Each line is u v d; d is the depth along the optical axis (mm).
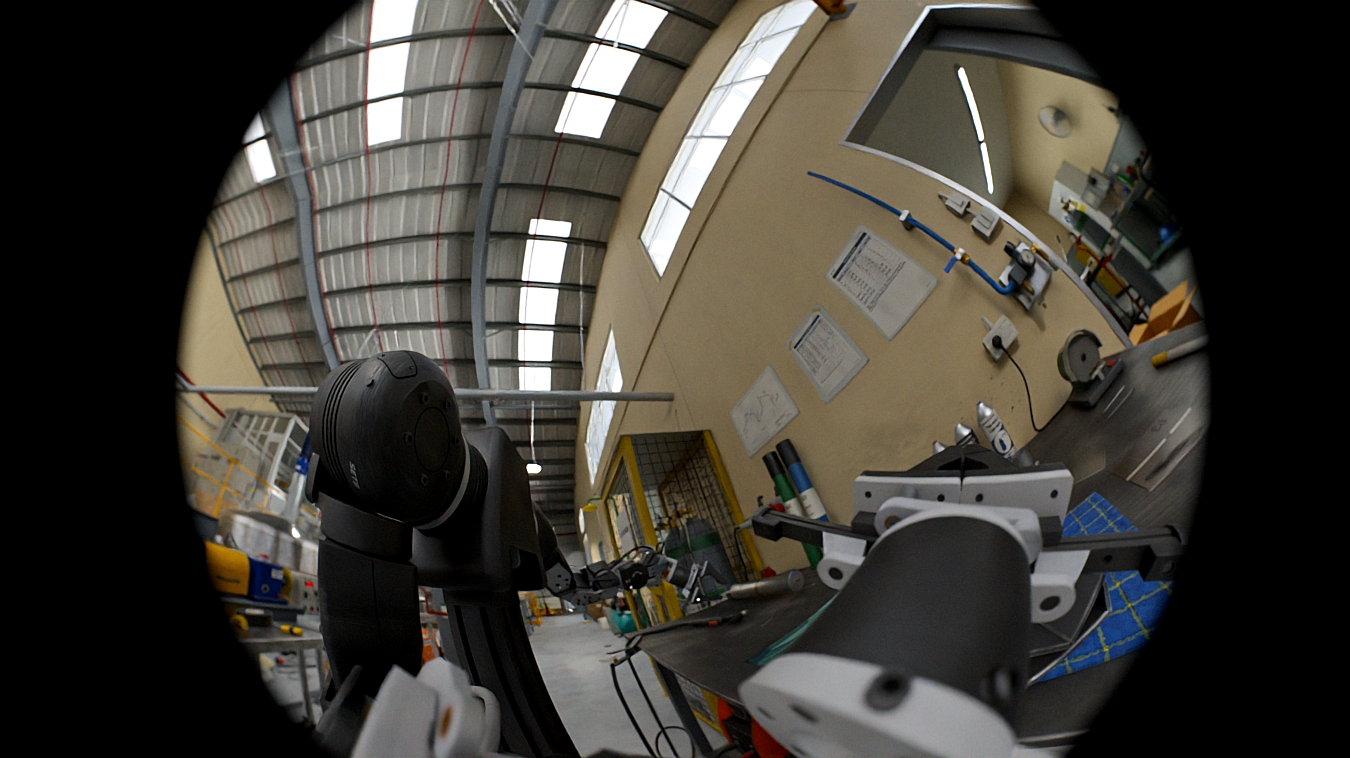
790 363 1154
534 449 8606
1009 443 320
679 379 2072
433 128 1327
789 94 860
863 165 676
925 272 586
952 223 447
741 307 1444
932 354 607
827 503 949
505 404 6923
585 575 468
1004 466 51
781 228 1146
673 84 2556
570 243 4823
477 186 2926
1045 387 251
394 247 2577
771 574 1018
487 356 5541
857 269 823
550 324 6073
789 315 1150
